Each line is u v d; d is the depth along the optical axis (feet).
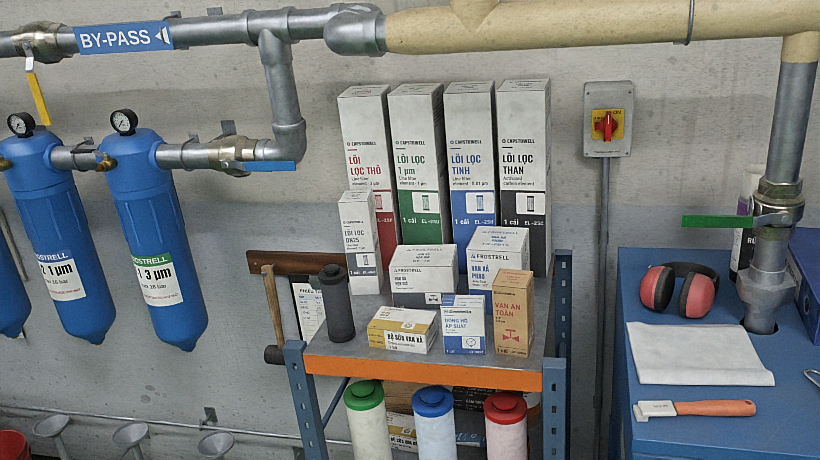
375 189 4.771
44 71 5.821
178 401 7.259
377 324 4.103
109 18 5.439
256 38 4.407
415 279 4.406
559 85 4.783
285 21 4.279
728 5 3.044
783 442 2.981
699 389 3.357
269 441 7.178
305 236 5.899
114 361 7.233
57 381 7.620
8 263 6.104
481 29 3.353
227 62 5.350
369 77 5.110
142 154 4.972
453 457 4.526
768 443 2.984
